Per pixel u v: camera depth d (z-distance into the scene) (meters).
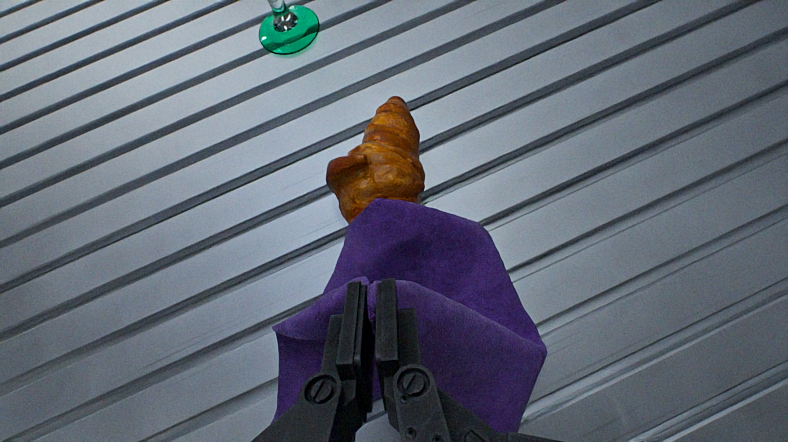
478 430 0.086
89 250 0.295
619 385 0.220
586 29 0.312
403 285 0.157
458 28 0.317
